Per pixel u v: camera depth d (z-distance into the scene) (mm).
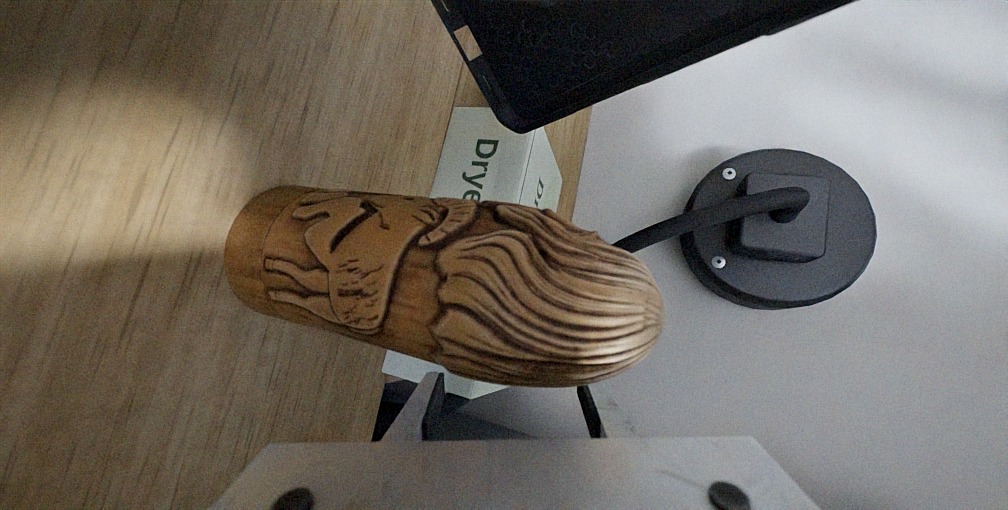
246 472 69
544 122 143
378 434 257
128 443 107
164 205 107
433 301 96
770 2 87
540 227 100
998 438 231
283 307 121
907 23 291
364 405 205
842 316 266
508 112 161
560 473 68
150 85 100
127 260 101
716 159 312
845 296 268
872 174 278
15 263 83
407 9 192
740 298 263
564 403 309
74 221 90
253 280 120
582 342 89
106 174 95
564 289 89
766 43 319
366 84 173
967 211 257
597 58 123
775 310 279
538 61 139
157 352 110
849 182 254
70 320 92
